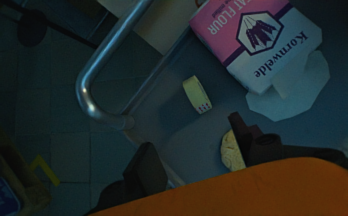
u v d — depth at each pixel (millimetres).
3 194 1289
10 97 1656
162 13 492
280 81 274
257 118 318
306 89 285
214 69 342
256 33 281
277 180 53
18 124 1611
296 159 61
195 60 352
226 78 335
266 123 313
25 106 1605
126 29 299
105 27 1452
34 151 1545
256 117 318
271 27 278
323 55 299
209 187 62
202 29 297
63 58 1536
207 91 343
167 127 357
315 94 293
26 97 1609
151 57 1334
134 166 113
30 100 1595
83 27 1287
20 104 1621
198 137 341
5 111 1660
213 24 292
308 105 297
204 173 334
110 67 1416
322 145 291
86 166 1409
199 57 351
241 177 61
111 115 327
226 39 289
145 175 117
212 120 337
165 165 352
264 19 279
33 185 1495
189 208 55
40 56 1601
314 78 289
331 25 299
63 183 1451
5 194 1297
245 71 288
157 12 476
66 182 1447
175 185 325
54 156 1490
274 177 55
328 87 294
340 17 297
